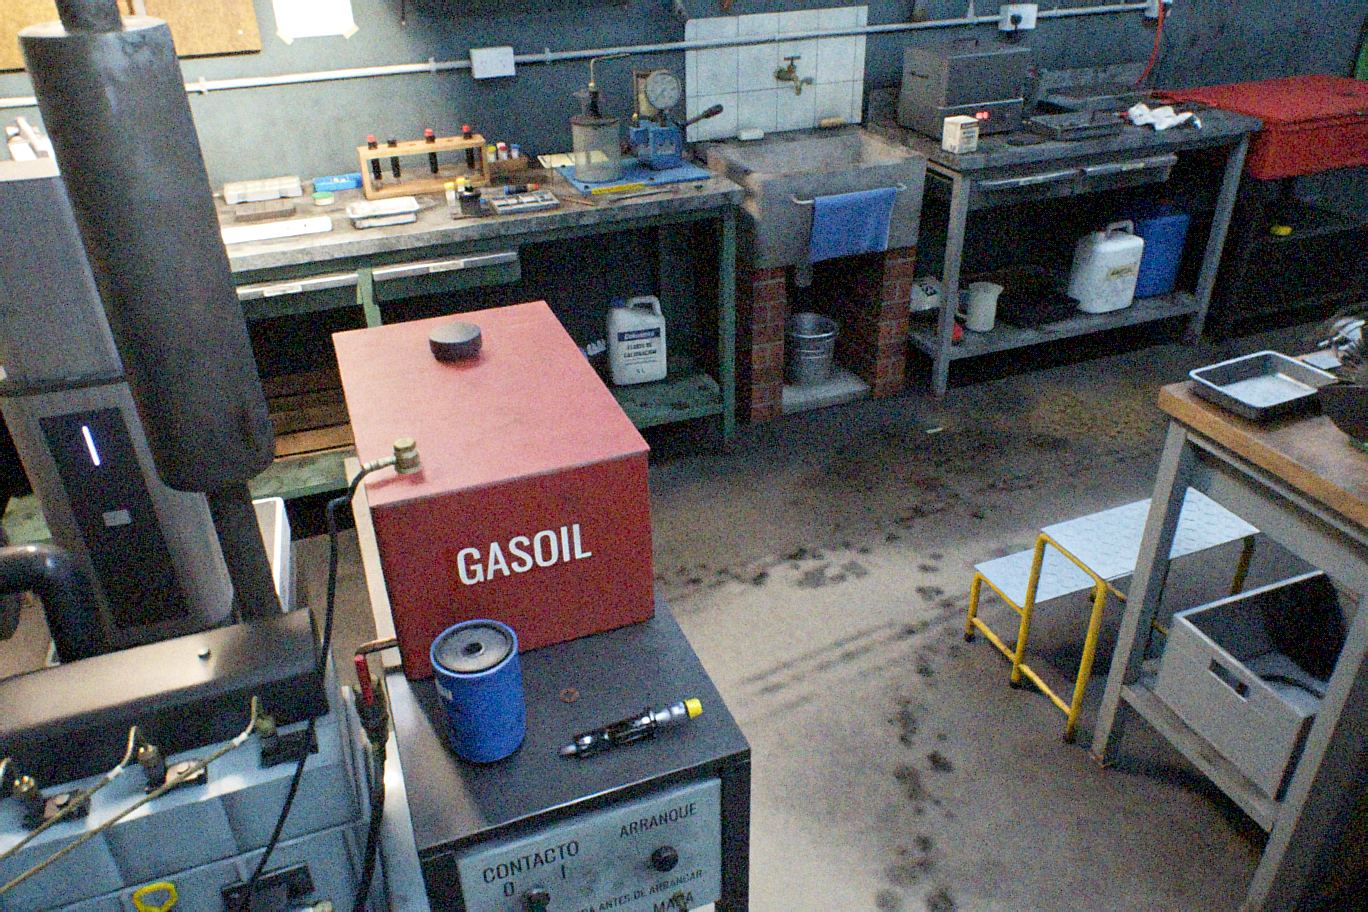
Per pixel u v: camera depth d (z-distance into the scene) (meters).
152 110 1.101
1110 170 3.508
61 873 1.153
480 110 3.281
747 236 3.322
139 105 1.090
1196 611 2.007
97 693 1.215
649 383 3.478
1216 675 2.127
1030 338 3.779
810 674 2.515
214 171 3.091
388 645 1.100
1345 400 1.533
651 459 3.433
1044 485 3.234
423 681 1.081
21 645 2.683
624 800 0.982
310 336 3.423
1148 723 2.348
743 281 3.429
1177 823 2.107
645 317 3.385
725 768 0.990
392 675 1.090
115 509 2.102
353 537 3.077
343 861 1.281
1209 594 2.745
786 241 3.299
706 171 3.161
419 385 1.187
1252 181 4.596
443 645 0.955
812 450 3.459
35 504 2.905
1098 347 4.113
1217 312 4.106
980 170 3.362
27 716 1.185
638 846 1.002
